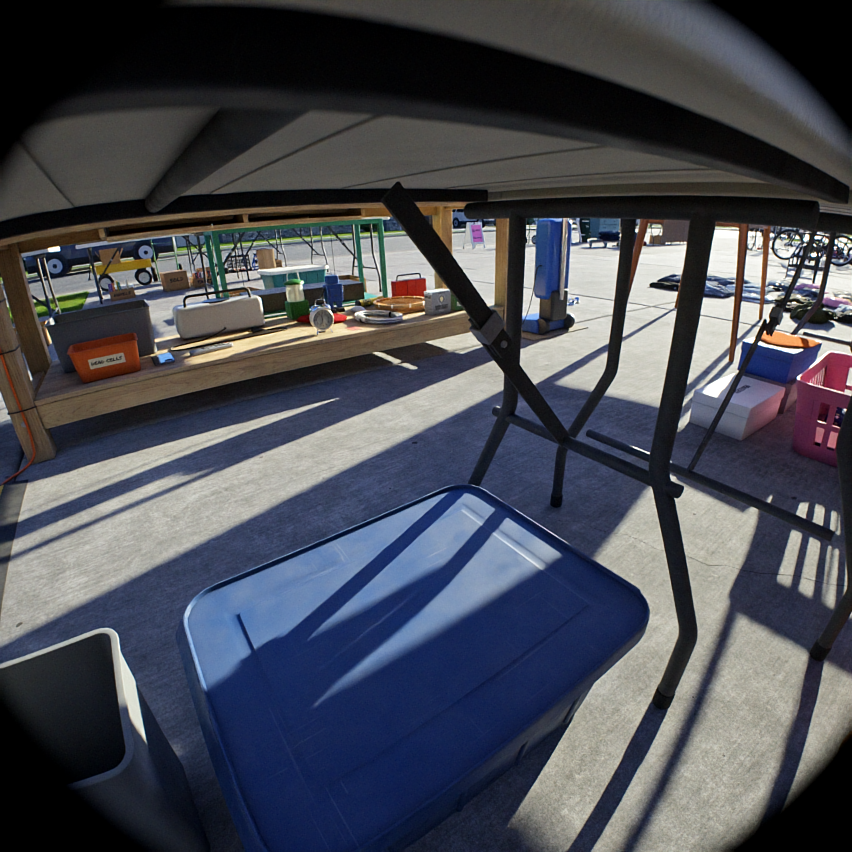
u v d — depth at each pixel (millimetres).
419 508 764
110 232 1501
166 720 625
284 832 334
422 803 359
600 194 589
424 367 2191
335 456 1387
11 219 367
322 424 1610
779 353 1510
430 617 553
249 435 1545
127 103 73
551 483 1209
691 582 859
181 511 1137
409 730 423
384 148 266
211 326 2008
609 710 633
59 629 772
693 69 76
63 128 129
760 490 1134
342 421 1629
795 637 713
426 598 582
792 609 770
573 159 331
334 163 319
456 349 2487
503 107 110
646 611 540
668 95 92
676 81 81
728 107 97
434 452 1390
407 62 92
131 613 820
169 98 75
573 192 621
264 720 431
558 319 2697
